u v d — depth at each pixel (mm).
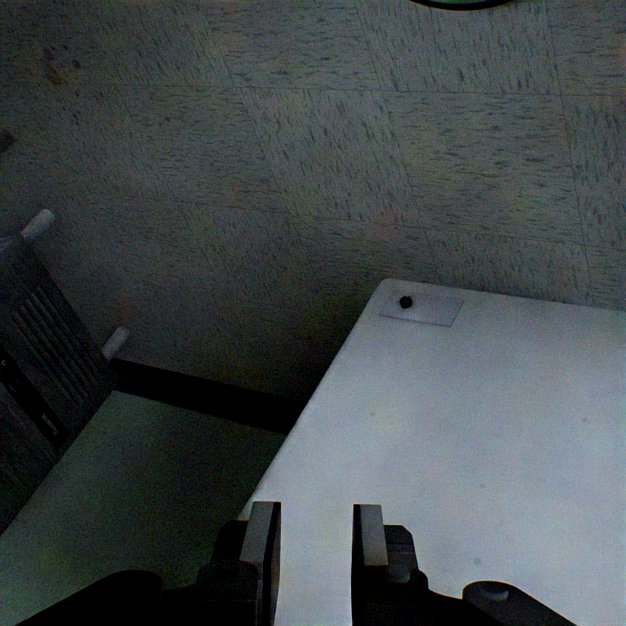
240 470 2403
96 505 2467
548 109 1431
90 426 2687
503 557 1354
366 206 1794
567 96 1398
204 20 1636
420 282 1885
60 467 2607
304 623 1377
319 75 1603
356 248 1903
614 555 1306
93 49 1836
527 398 1541
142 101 1882
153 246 2270
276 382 2479
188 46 1703
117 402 2724
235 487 2368
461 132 1546
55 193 2305
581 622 1254
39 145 2181
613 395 1494
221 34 1642
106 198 2211
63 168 2204
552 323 1639
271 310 2229
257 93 1708
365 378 1681
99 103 1954
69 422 2489
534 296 1755
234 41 1639
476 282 1804
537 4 1310
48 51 1907
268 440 2445
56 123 2082
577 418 1484
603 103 1377
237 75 1698
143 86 1846
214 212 2045
